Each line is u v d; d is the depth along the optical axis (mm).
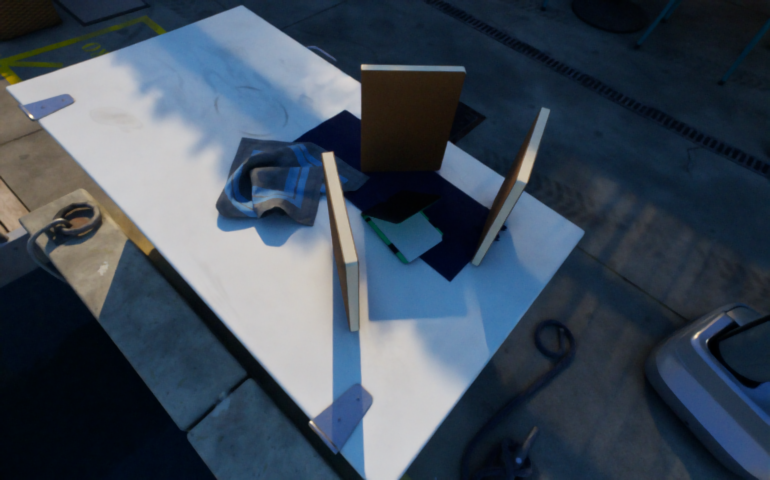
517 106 1714
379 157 659
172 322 949
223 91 778
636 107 1778
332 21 1967
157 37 856
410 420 474
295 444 828
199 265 565
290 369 496
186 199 627
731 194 1517
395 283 575
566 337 1137
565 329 1137
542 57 1941
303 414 968
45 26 1718
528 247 630
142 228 591
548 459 958
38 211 1089
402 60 1833
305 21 1948
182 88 772
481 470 889
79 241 1048
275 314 534
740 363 871
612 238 1353
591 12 2190
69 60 1627
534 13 2185
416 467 925
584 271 1268
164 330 937
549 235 647
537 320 1159
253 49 863
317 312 540
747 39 2186
